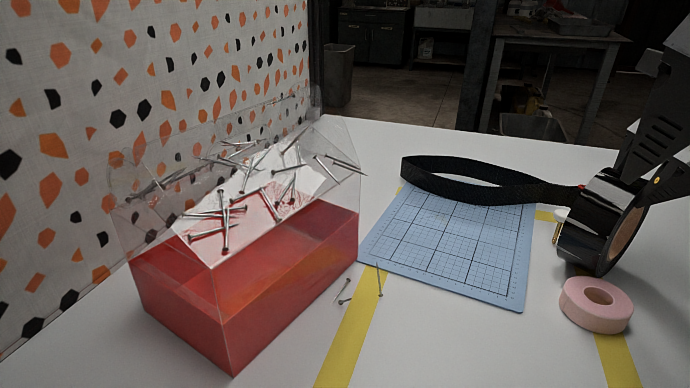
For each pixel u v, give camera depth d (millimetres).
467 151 866
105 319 444
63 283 447
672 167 414
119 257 517
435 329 438
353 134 945
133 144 508
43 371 387
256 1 720
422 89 4429
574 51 2361
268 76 807
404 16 4924
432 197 683
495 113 3027
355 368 394
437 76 4972
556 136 1953
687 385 383
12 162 375
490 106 2126
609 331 431
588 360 406
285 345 417
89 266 476
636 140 193
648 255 557
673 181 411
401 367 396
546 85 3335
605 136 3243
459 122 2138
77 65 419
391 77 4896
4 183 371
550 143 912
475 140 922
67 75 411
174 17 538
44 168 405
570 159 836
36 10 372
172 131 571
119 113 480
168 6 524
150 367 392
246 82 734
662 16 4894
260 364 396
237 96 713
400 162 812
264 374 387
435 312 459
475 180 747
